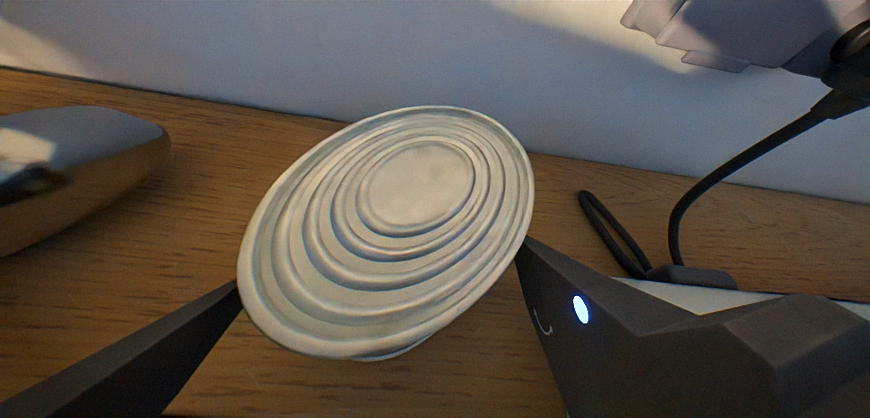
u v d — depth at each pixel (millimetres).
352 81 188
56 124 101
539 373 105
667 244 171
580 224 171
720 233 188
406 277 59
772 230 201
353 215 69
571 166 219
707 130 205
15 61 191
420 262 63
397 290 57
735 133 206
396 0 145
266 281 54
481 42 160
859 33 100
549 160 220
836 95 109
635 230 176
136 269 108
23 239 94
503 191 86
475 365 104
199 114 187
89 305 97
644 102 188
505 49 163
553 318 60
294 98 204
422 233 69
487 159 98
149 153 122
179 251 116
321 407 88
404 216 72
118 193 115
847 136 202
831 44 106
